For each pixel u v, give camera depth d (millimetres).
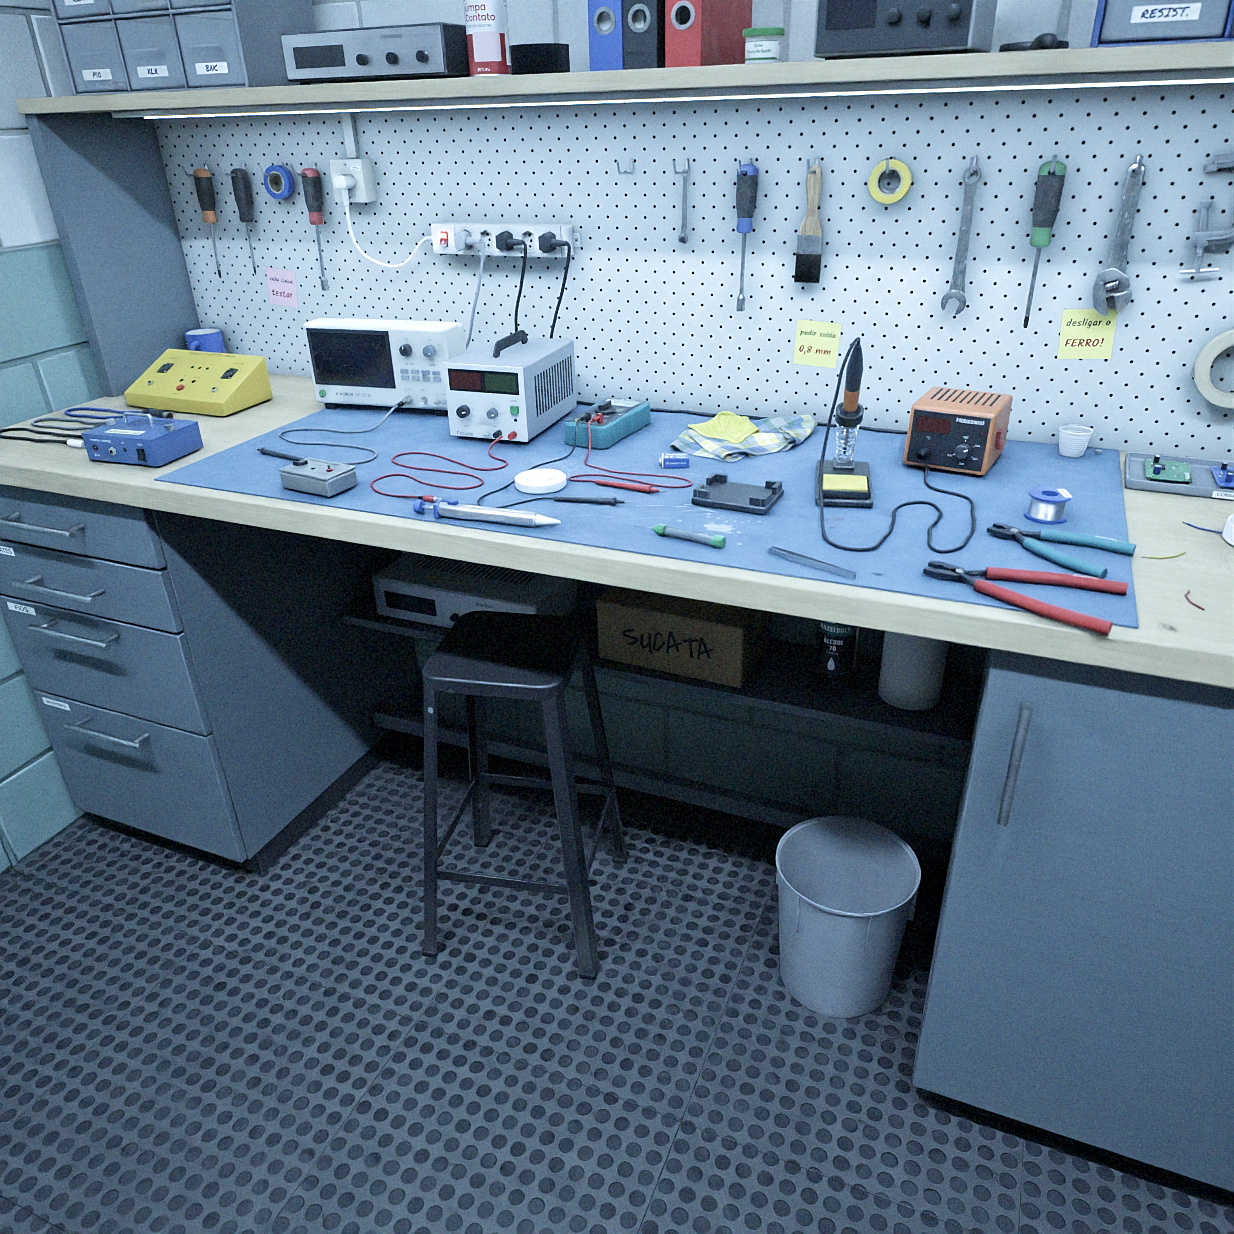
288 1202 1394
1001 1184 1390
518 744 2120
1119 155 1357
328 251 1950
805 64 1213
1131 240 1396
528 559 1265
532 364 1588
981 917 1259
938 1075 1418
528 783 1948
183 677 1723
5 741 1975
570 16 1591
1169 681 1023
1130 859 1135
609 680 2197
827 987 1615
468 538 1289
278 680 1935
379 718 2254
